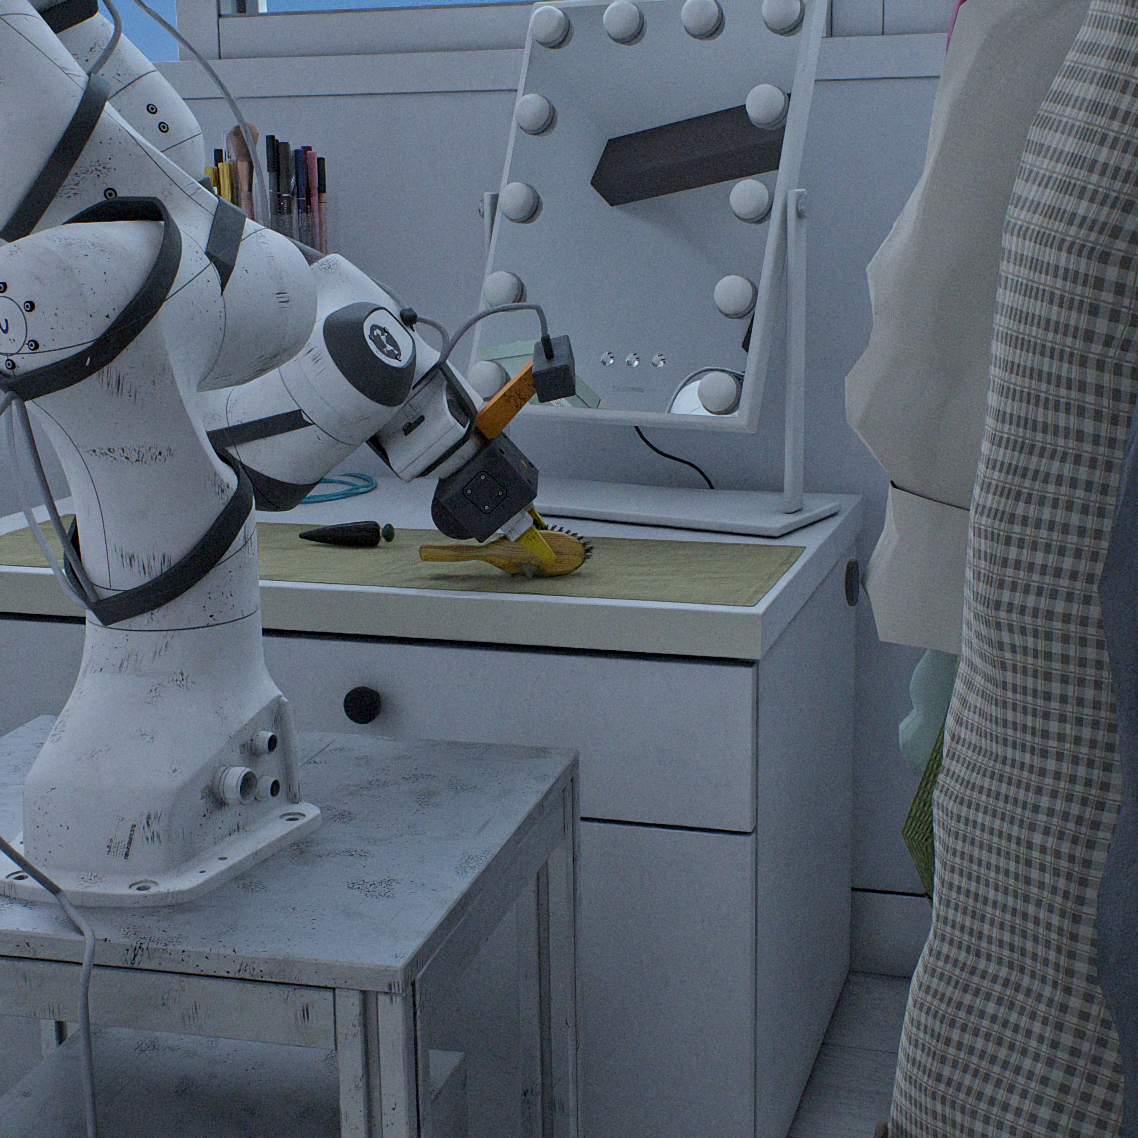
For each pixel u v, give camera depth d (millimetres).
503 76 1972
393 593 1514
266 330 1170
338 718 1560
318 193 1935
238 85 2064
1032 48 559
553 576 1552
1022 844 422
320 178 1929
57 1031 1477
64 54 1165
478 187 2011
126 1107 1278
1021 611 411
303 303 1204
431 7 2000
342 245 2072
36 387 1051
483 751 1351
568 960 1350
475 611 1494
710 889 1491
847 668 1914
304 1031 1013
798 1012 1720
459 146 2007
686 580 1534
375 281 1520
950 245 577
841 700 1885
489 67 1975
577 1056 1391
